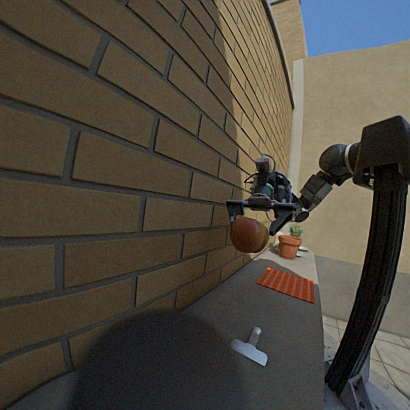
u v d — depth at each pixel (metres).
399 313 0.919
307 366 0.228
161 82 0.257
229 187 0.517
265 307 0.424
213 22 0.353
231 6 0.411
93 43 0.159
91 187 0.194
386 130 0.277
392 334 0.910
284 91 1.205
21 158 0.127
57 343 0.157
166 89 0.268
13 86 0.106
